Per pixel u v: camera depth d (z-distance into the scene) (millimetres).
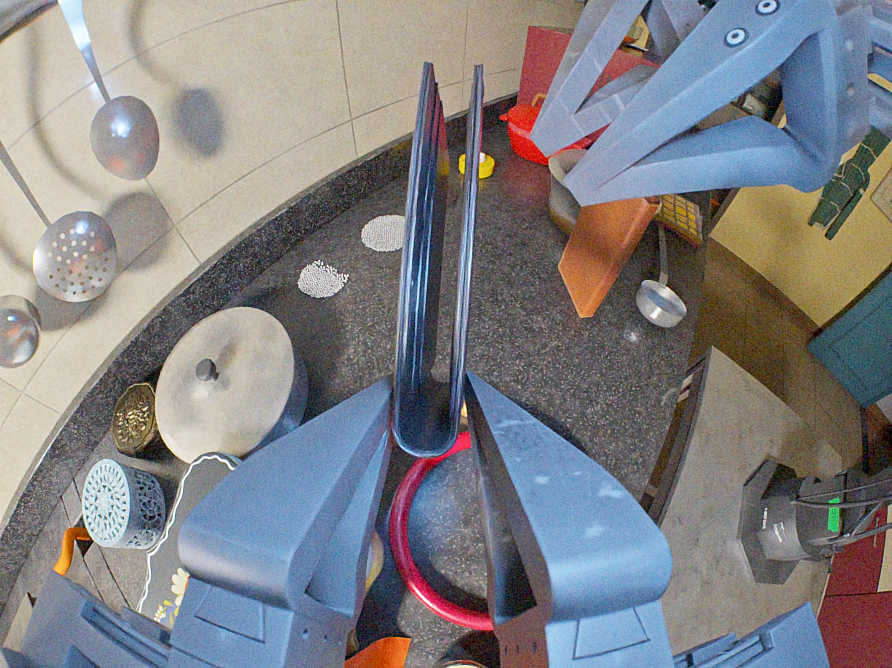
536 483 51
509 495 53
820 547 194
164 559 157
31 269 142
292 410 296
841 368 1228
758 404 402
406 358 78
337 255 448
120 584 183
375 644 190
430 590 230
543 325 395
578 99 83
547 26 551
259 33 221
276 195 394
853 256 983
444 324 390
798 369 1340
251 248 389
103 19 81
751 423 384
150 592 137
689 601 256
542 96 535
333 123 394
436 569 251
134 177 191
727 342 1426
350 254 449
